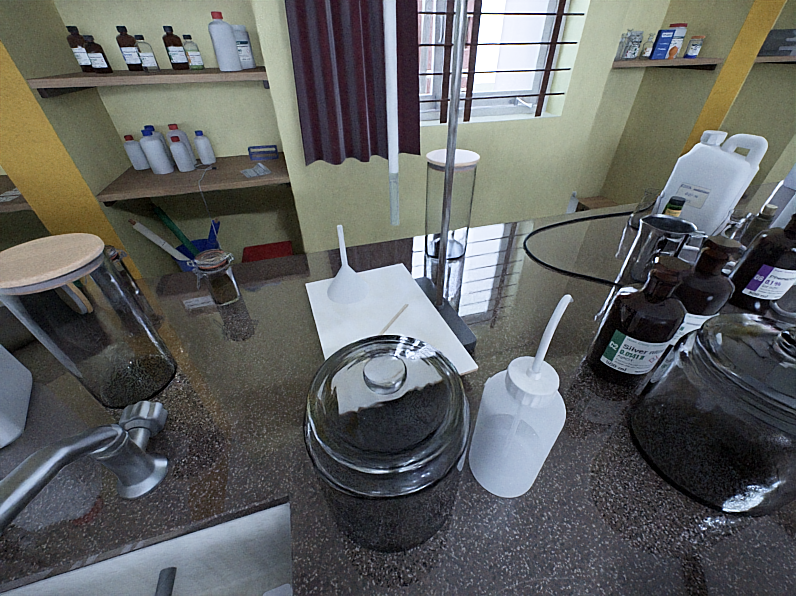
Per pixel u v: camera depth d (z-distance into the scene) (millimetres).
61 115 1399
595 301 626
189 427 427
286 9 1234
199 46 1718
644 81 2531
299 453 399
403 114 1641
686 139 2334
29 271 328
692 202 797
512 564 312
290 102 1520
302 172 1712
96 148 1600
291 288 669
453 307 616
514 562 313
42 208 1480
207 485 371
